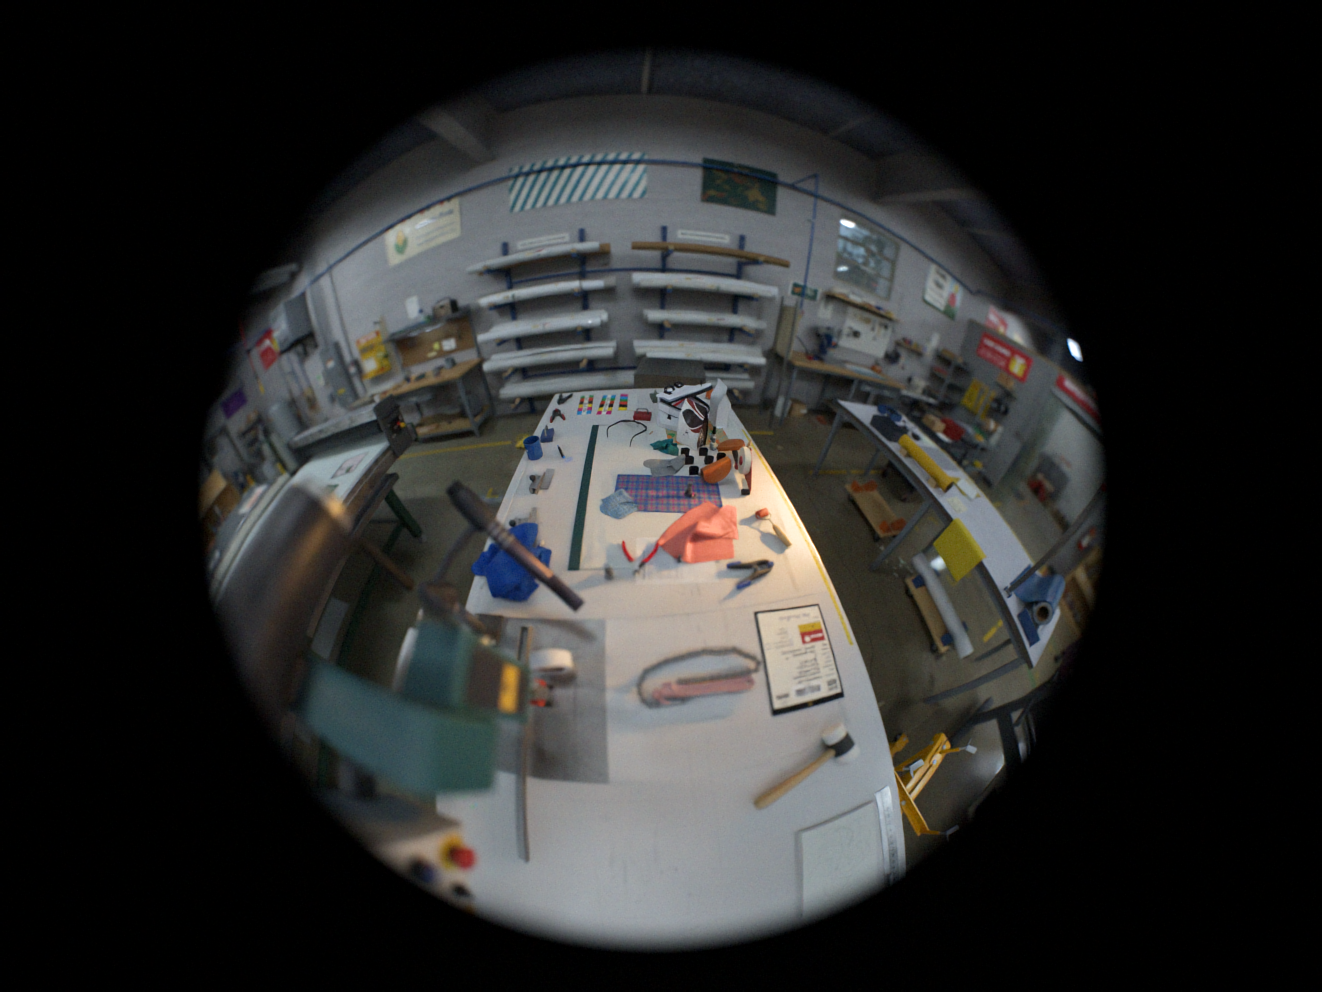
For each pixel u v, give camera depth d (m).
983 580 0.737
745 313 2.822
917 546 1.854
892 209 1.418
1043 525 1.839
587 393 1.816
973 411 2.743
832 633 0.651
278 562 0.110
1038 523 1.894
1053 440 2.106
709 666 0.616
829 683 0.544
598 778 0.406
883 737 0.394
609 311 2.745
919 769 0.423
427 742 0.128
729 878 0.198
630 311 2.768
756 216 1.929
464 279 2.134
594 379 3.003
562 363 3.140
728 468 1.089
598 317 2.347
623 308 2.735
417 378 2.486
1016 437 1.900
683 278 2.224
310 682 0.108
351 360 2.221
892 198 1.154
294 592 0.123
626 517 0.986
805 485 2.449
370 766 0.082
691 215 1.967
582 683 0.578
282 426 1.996
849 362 3.150
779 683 0.565
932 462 1.174
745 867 0.217
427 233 1.548
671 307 2.763
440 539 1.897
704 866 0.232
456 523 2.033
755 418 3.418
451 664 0.227
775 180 1.518
